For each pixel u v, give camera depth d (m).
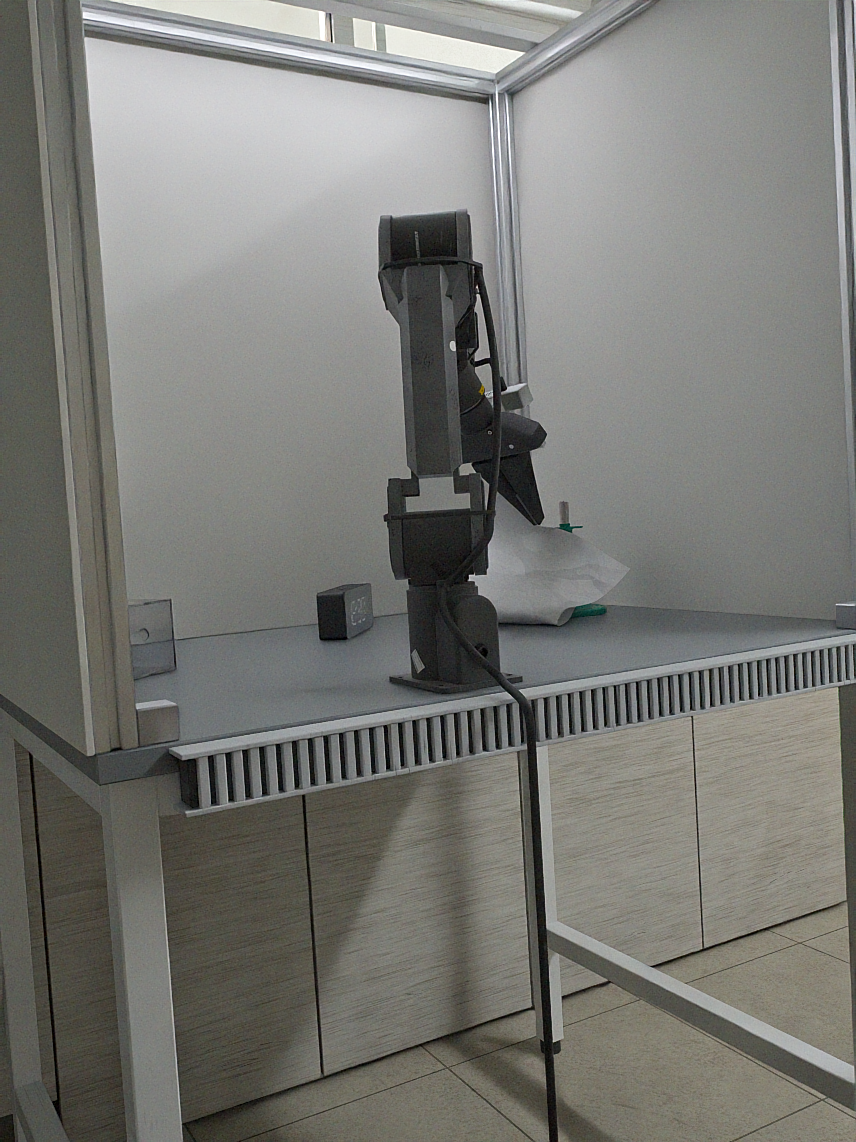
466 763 1.804
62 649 0.767
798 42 1.209
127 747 0.741
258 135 1.495
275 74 1.507
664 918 2.025
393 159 1.605
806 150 1.212
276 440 1.516
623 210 1.479
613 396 1.528
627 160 1.464
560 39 1.528
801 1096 1.571
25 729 1.027
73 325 0.719
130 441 1.411
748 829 2.128
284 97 1.514
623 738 1.968
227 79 1.471
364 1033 1.719
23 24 0.713
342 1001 1.699
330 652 1.212
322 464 1.553
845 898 2.271
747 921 2.131
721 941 2.098
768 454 1.294
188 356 1.449
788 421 1.264
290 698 0.915
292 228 1.523
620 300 1.499
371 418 1.593
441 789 1.781
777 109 1.242
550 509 1.677
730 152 1.307
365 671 1.048
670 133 1.391
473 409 1.318
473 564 0.948
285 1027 1.652
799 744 2.195
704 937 2.075
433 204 1.641
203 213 1.457
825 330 1.209
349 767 0.796
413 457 0.938
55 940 1.482
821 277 1.208
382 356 1.600
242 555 1.493
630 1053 1.722
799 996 1.881
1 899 1.299
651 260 1.440
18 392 0.834
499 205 1.678
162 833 1.553
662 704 0.954
